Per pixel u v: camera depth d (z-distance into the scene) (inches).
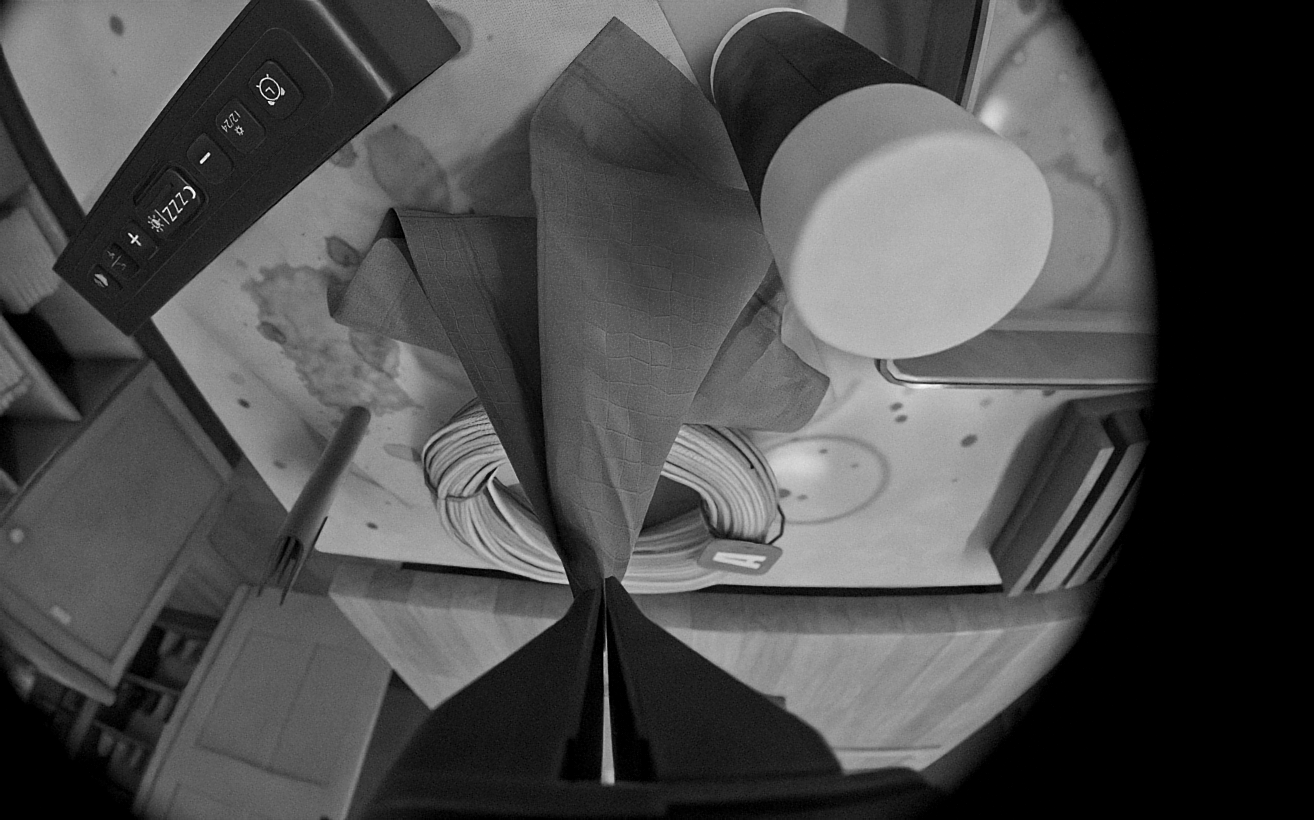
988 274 3.23
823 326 3.70
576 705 2.74
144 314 8.41
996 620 14.58
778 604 16.64
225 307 11.87
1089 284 7.96
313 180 9.50
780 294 8.57
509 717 2.60
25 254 47.61
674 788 1.97
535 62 7.67
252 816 73.97
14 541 41.83
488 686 2.94
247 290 11.44
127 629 53.79
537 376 7.05
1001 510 12.02
